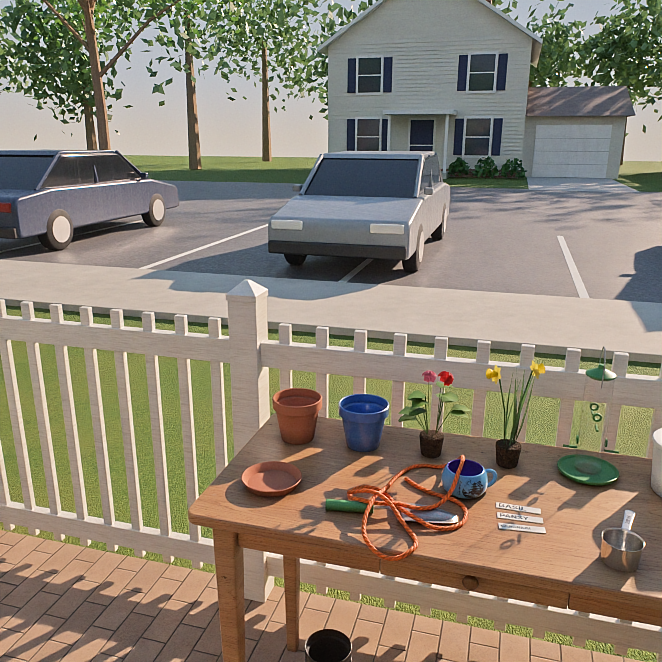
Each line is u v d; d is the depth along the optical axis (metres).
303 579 2.332
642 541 1.282
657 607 1.201
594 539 1.370
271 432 1.861
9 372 2.459
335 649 1.966
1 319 2.386
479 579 1.362
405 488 1.567
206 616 2.311
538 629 2.116
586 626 2.063
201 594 2.422
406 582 2.214
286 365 2.102
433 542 1.359
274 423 1.920
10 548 2.690
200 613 2.326
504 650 2.162
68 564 2.590
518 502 1.508
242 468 1.659
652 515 1.457
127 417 2.359
